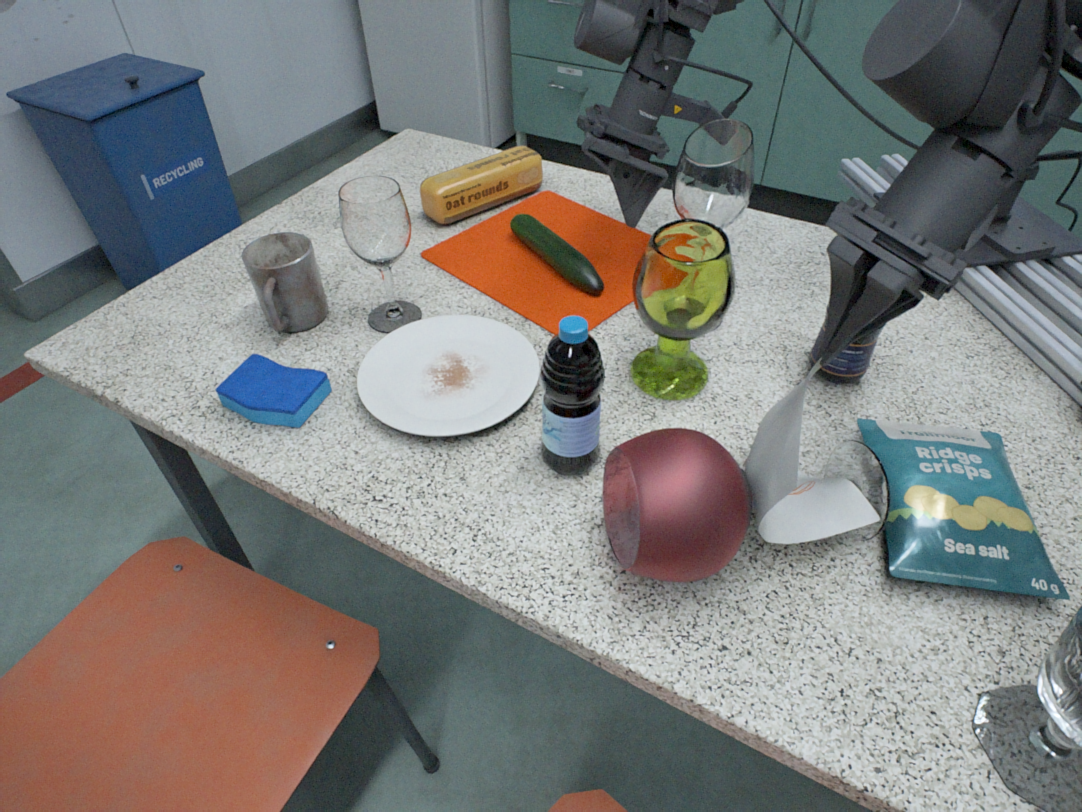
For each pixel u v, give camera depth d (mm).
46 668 831
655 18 684
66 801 729
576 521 625
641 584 577
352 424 718
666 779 1149
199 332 835
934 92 368
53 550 1496
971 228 413
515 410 704
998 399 731
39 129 1824
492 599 574
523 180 1040
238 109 2460
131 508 1575
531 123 2656
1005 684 512
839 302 460
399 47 2687
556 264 883
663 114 769
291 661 836
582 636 545
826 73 653
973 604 560
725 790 1136
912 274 394
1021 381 751
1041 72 373
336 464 679
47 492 1613
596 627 550
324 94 2776
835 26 1960
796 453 466
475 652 1314
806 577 580
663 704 1238
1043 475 655
